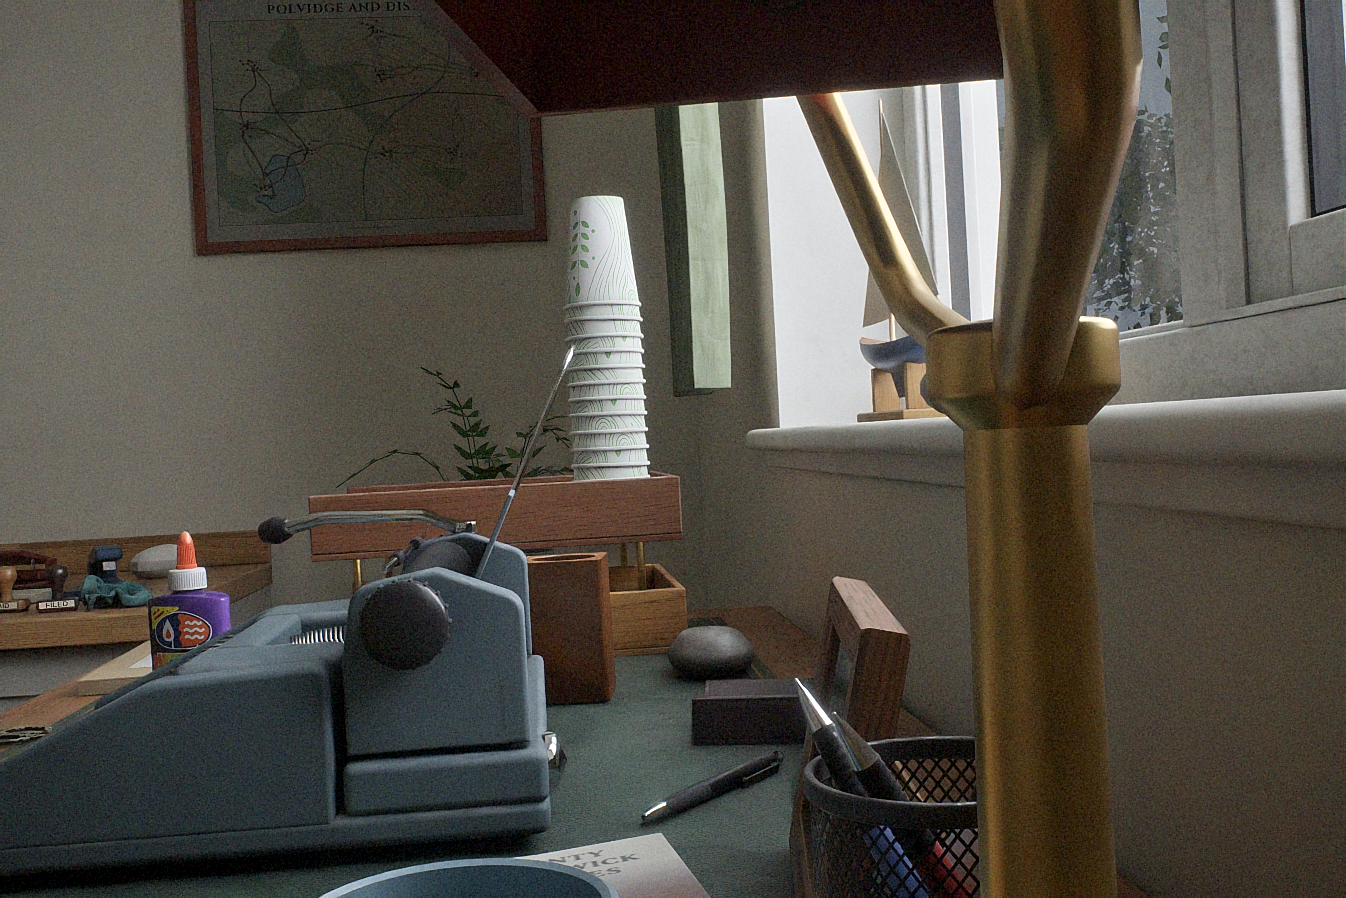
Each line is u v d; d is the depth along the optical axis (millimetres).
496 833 655
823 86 301
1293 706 480
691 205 1480
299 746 644
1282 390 781
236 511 2382
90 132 2361
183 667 667
